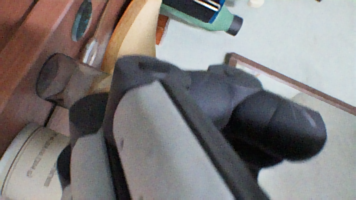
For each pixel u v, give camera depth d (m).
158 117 0.057
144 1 0.435
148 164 0.050
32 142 0.233
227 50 0.871
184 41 0.842
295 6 1.019
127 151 0.058
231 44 0.883
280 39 0.943
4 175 0.221
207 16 0.508
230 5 0.942
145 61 0.078
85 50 0.310
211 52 0.853
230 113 0.086
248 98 0.087
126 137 0.060
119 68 0.070
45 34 0.216
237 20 0.761
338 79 0.943
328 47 0.986
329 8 1.062
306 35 0.980
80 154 0.082
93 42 0.316
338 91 0.924
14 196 0.225
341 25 1.044
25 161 0.224
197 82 0.079
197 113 0.059
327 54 0.972
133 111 0.062
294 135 0.082
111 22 0.413
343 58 0.985
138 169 0.052
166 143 0.051
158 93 0.064
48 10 0.224
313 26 1.005
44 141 0.237
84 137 0.086
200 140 0.051
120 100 0.071
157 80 0.070
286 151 0.084
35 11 0.221
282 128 0.083
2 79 0.196
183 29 0.857
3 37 0.220
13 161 0.222
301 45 0.957
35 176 0.223
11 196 0.226
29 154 0.227
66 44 0.261
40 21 0.219
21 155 0.225
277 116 0.084
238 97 0.087
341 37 1.021
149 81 0.068
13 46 0.207
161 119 0.056
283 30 0.961
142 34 0.452
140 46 0.459
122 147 0.061
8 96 0.194
